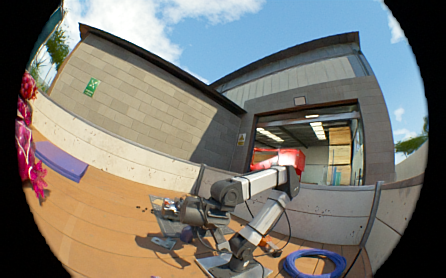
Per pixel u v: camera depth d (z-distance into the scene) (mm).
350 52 1801
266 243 482
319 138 11660
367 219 251
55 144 431
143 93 2291
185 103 2953
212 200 321
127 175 988
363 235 211
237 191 297
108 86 1762
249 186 313
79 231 121
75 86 1203
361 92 1550
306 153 17105
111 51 1689
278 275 230
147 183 1116
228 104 3884
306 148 16788
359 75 1608
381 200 201
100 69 1585
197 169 1528
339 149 5749
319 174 14372
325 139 12062
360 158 3117
